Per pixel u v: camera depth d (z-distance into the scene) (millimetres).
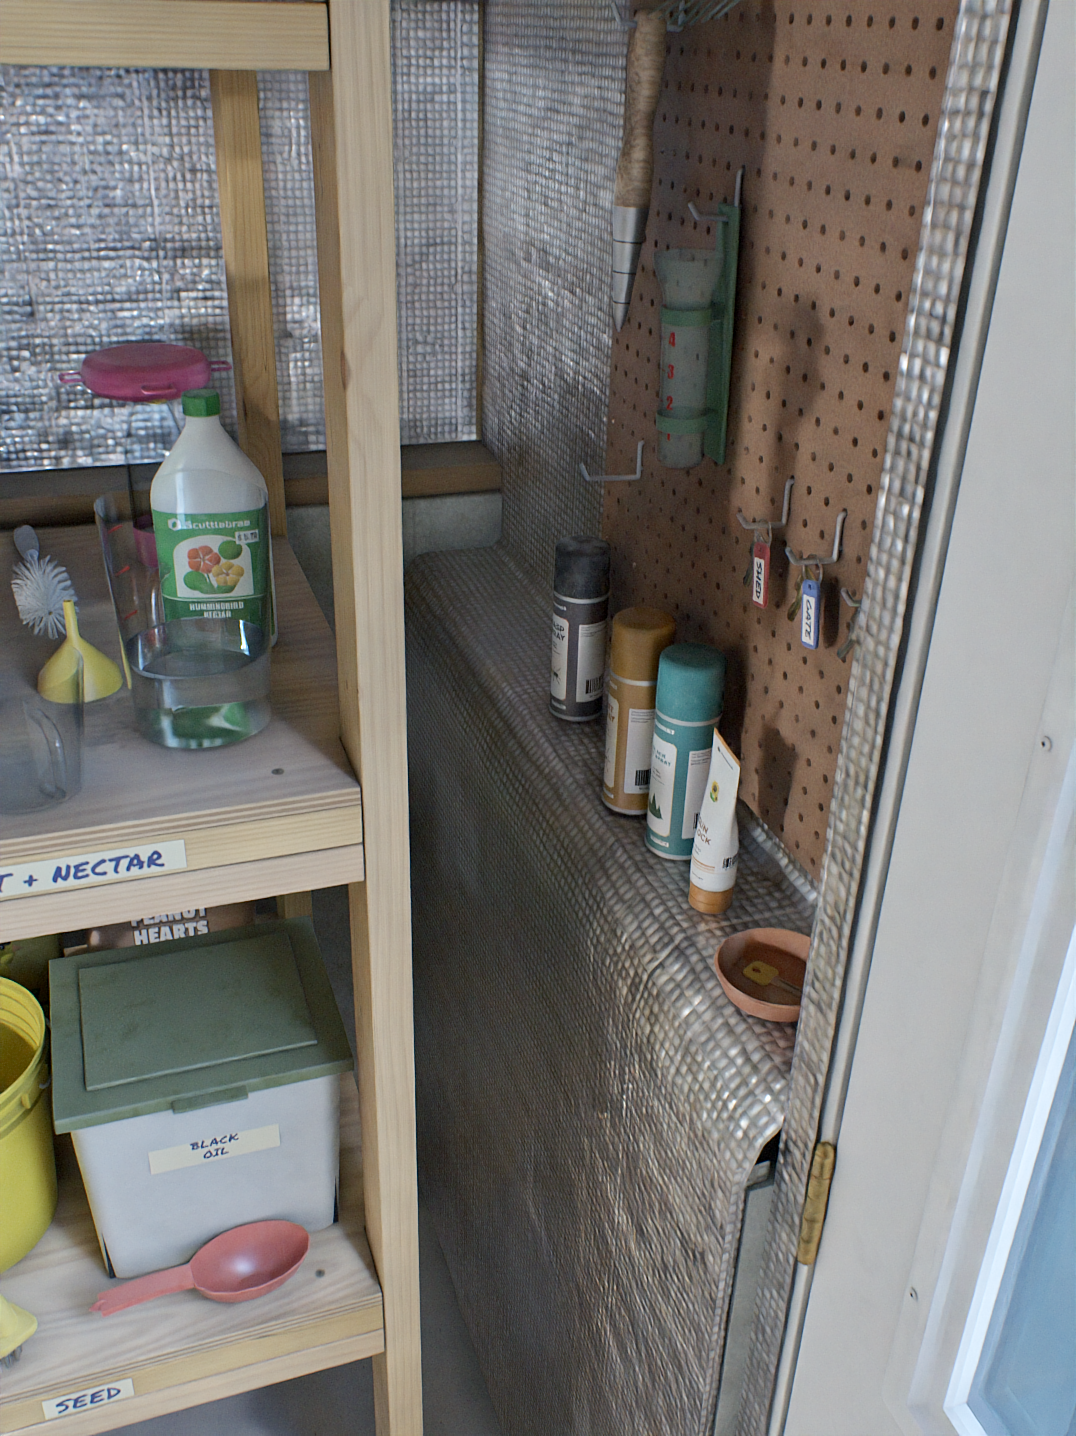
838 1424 909
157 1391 1302
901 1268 799
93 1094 1235
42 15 751
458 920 1651
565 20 1367
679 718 1087
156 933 1523
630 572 1315
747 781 1127
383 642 1005
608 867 1174
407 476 1745
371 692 1021
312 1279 1357
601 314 1373
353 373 903
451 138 1666
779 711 1055
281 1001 1351
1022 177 576
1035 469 593
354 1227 1417
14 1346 1246
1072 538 576
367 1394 1881
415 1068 2090
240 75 1322
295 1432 1827
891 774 731
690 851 1149
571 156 1400
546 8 1410
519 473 1703
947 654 673
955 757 679
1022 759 628
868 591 714
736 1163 935
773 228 966
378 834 1084
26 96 1495
